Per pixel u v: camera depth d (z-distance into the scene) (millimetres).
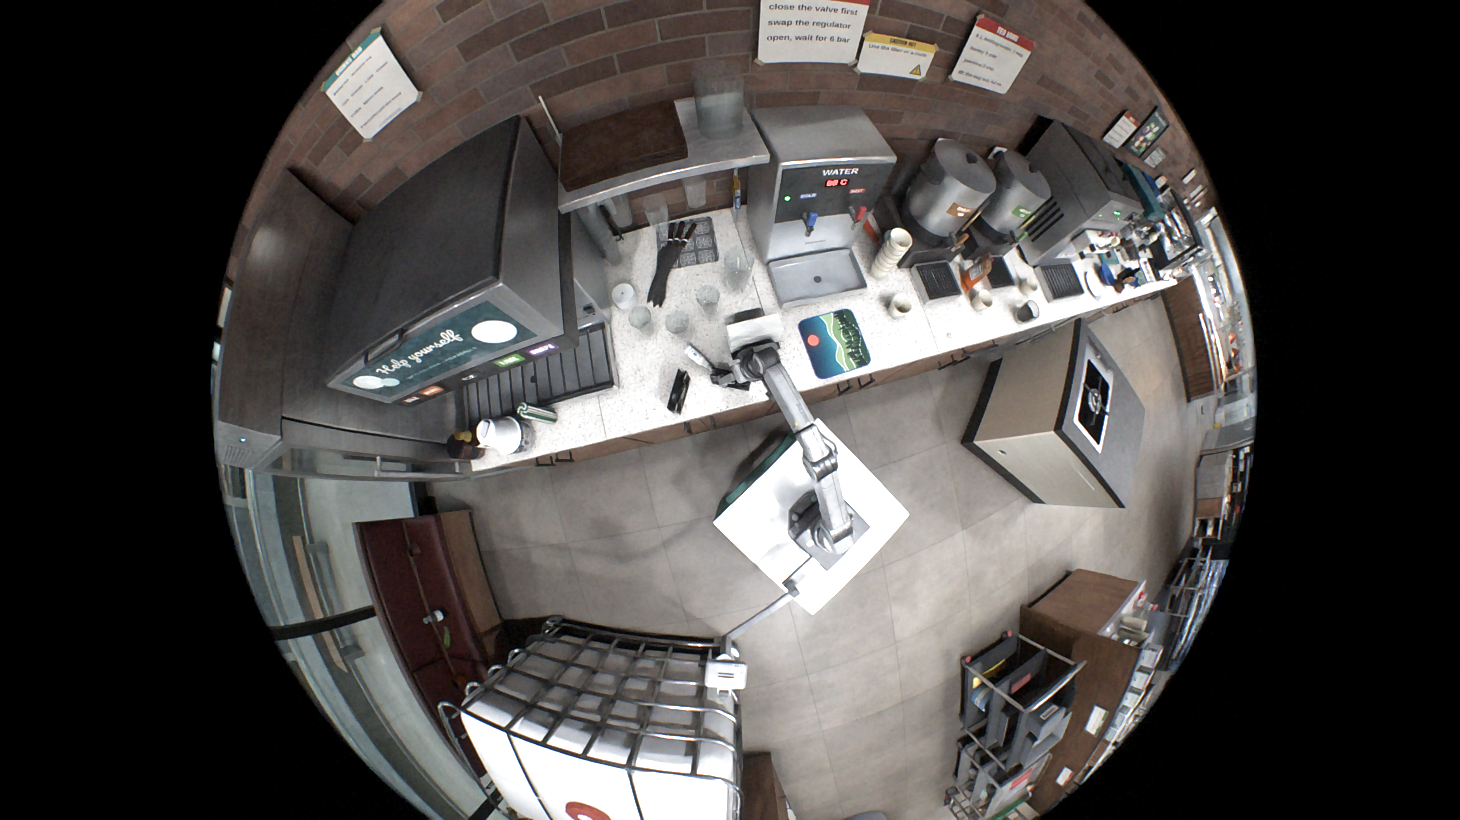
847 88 795
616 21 463
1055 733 752
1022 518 1918
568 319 789
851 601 1858
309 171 273
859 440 2034
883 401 2074
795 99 832
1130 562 1743
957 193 843
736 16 519
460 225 494
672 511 1965
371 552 1141
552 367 1180
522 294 563
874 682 1734
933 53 599
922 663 1747
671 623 1838
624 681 1248
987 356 2129
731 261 1254
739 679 627
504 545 1905
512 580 1861
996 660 1566
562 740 767
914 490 1976
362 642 1575
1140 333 2207
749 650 1805
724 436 2041
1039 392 1417
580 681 1196
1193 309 1651
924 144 1066
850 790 1486
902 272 1253
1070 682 894
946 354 1454
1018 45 454
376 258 494
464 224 494
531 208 633
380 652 1590
